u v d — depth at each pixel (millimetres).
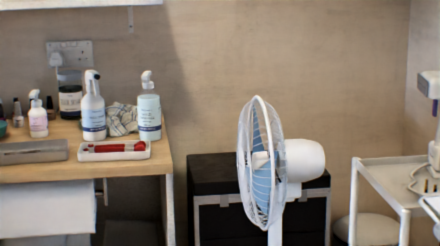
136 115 2117
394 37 2379
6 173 1751
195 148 2401
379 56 2392
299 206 2116
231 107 2376
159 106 1963
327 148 2465
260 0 2284
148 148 1907
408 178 1726
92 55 2230
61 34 2232
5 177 1754
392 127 2474
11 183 1823
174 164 2408
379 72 2409
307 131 2436
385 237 2309
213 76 2337
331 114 2430
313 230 2145
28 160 1806
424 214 1510
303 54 2355
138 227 2266
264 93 2377
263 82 2365
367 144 2480
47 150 1906
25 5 1872
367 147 2484
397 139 2490
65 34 2234
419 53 2304
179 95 2340
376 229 2342
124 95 2316
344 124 2447
